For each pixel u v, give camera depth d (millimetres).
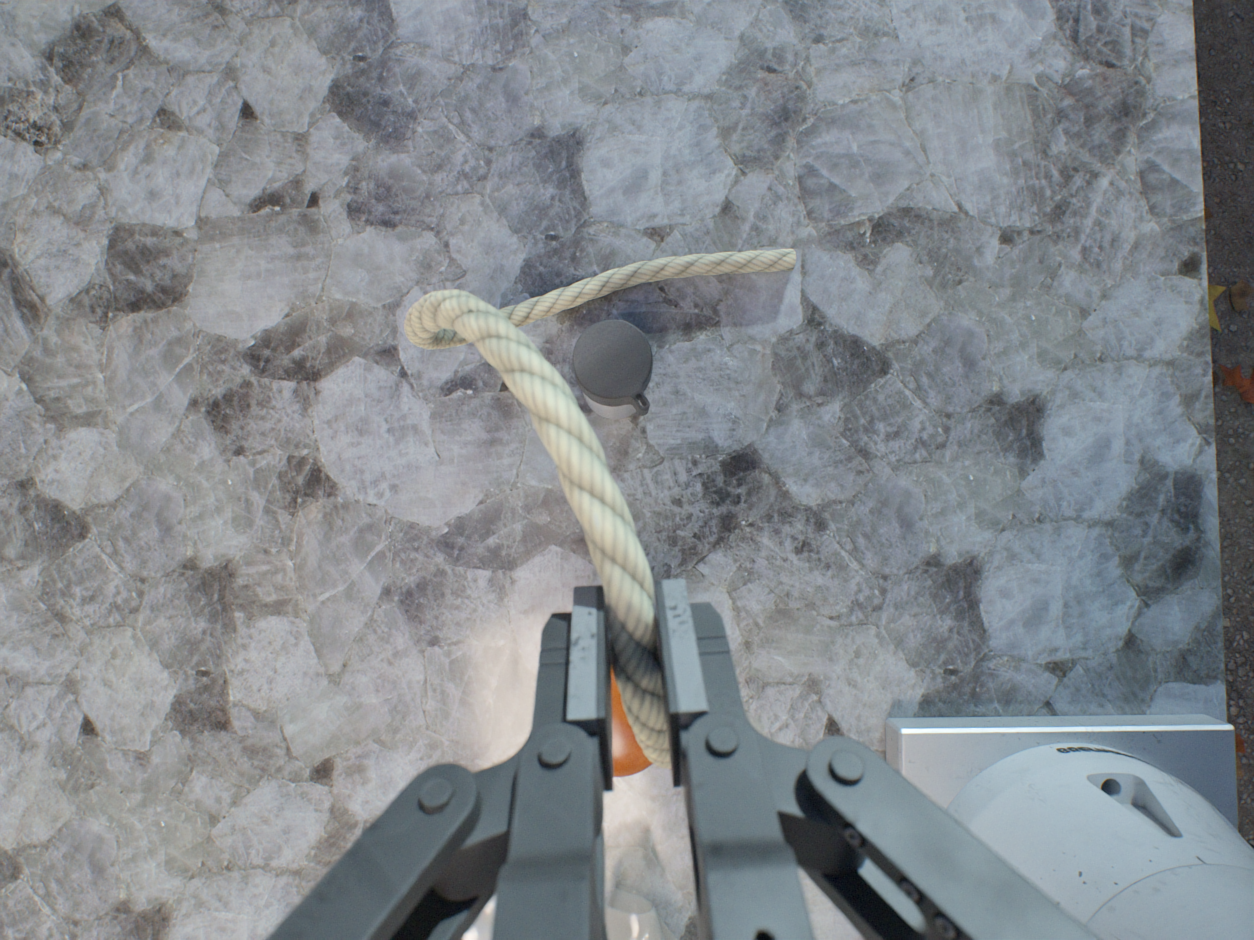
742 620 324
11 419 333
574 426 132
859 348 328
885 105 333
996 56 333
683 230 332
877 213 331
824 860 100
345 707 325
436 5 338
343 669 326
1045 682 321
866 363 328
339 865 90
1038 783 279
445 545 328
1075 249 329
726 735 102
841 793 94
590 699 113
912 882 83
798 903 77
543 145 334
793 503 326
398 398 331
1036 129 331
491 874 102
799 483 326
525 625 326
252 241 335
